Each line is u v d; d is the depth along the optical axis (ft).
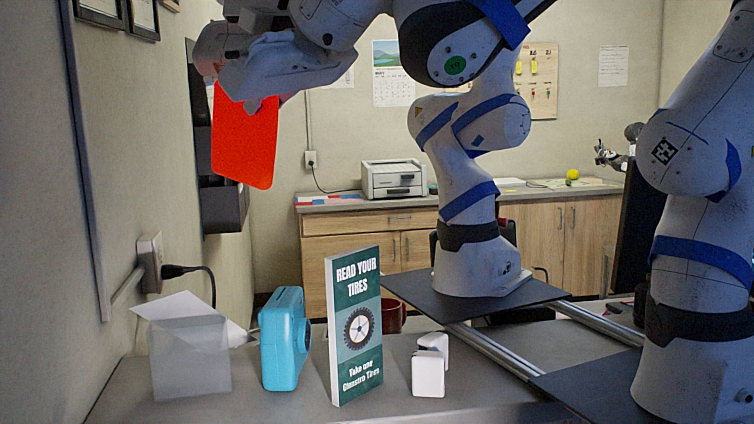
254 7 2.415
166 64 5.342
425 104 3.974
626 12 13.849
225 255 8.827
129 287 3.591
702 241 2.374
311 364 3.309
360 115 13.510
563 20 13.691
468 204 3.873
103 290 3.145
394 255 12.413
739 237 2.362
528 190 12.948
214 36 2.985
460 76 2.137
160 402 2.962
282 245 13.867
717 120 2.091
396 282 4.305
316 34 2.268
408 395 2.954
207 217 6.842
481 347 3.379
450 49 2.038
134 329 3.806
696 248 2.372
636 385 2.681
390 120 13.623
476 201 3.855
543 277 13.108
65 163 2.818
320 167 13.624
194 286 6.075
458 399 2.902
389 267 12.589
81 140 2.982
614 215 13.039
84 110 2.988
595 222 13.012
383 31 13.209
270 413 2.834
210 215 6.842
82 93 2.974
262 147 2.681
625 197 4.132
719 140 2.074
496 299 3.919
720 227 2.395
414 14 2.091
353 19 2.233
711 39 12.433
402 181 12.426
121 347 3.510
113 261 3.462
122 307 3.580
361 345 2.926
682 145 2.106
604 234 13.097
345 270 2.786
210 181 7.573
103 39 3.525
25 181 2.383
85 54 3.191
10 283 2.205
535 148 14.213
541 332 3.614
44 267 2.512
